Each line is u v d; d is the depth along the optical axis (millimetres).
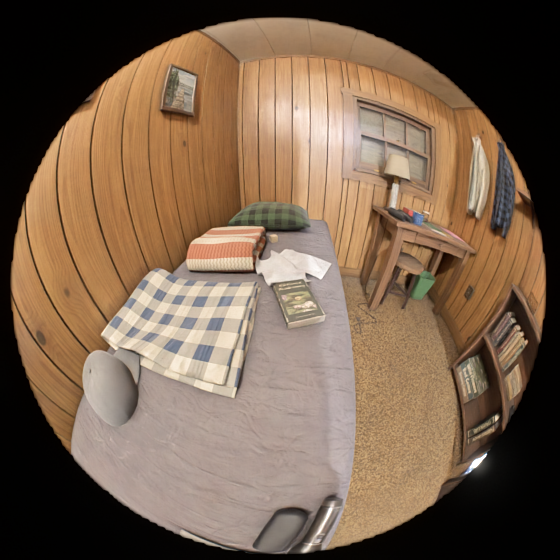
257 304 508
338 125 811
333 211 1266
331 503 82
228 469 160
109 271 354
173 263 694
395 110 550
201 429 222
